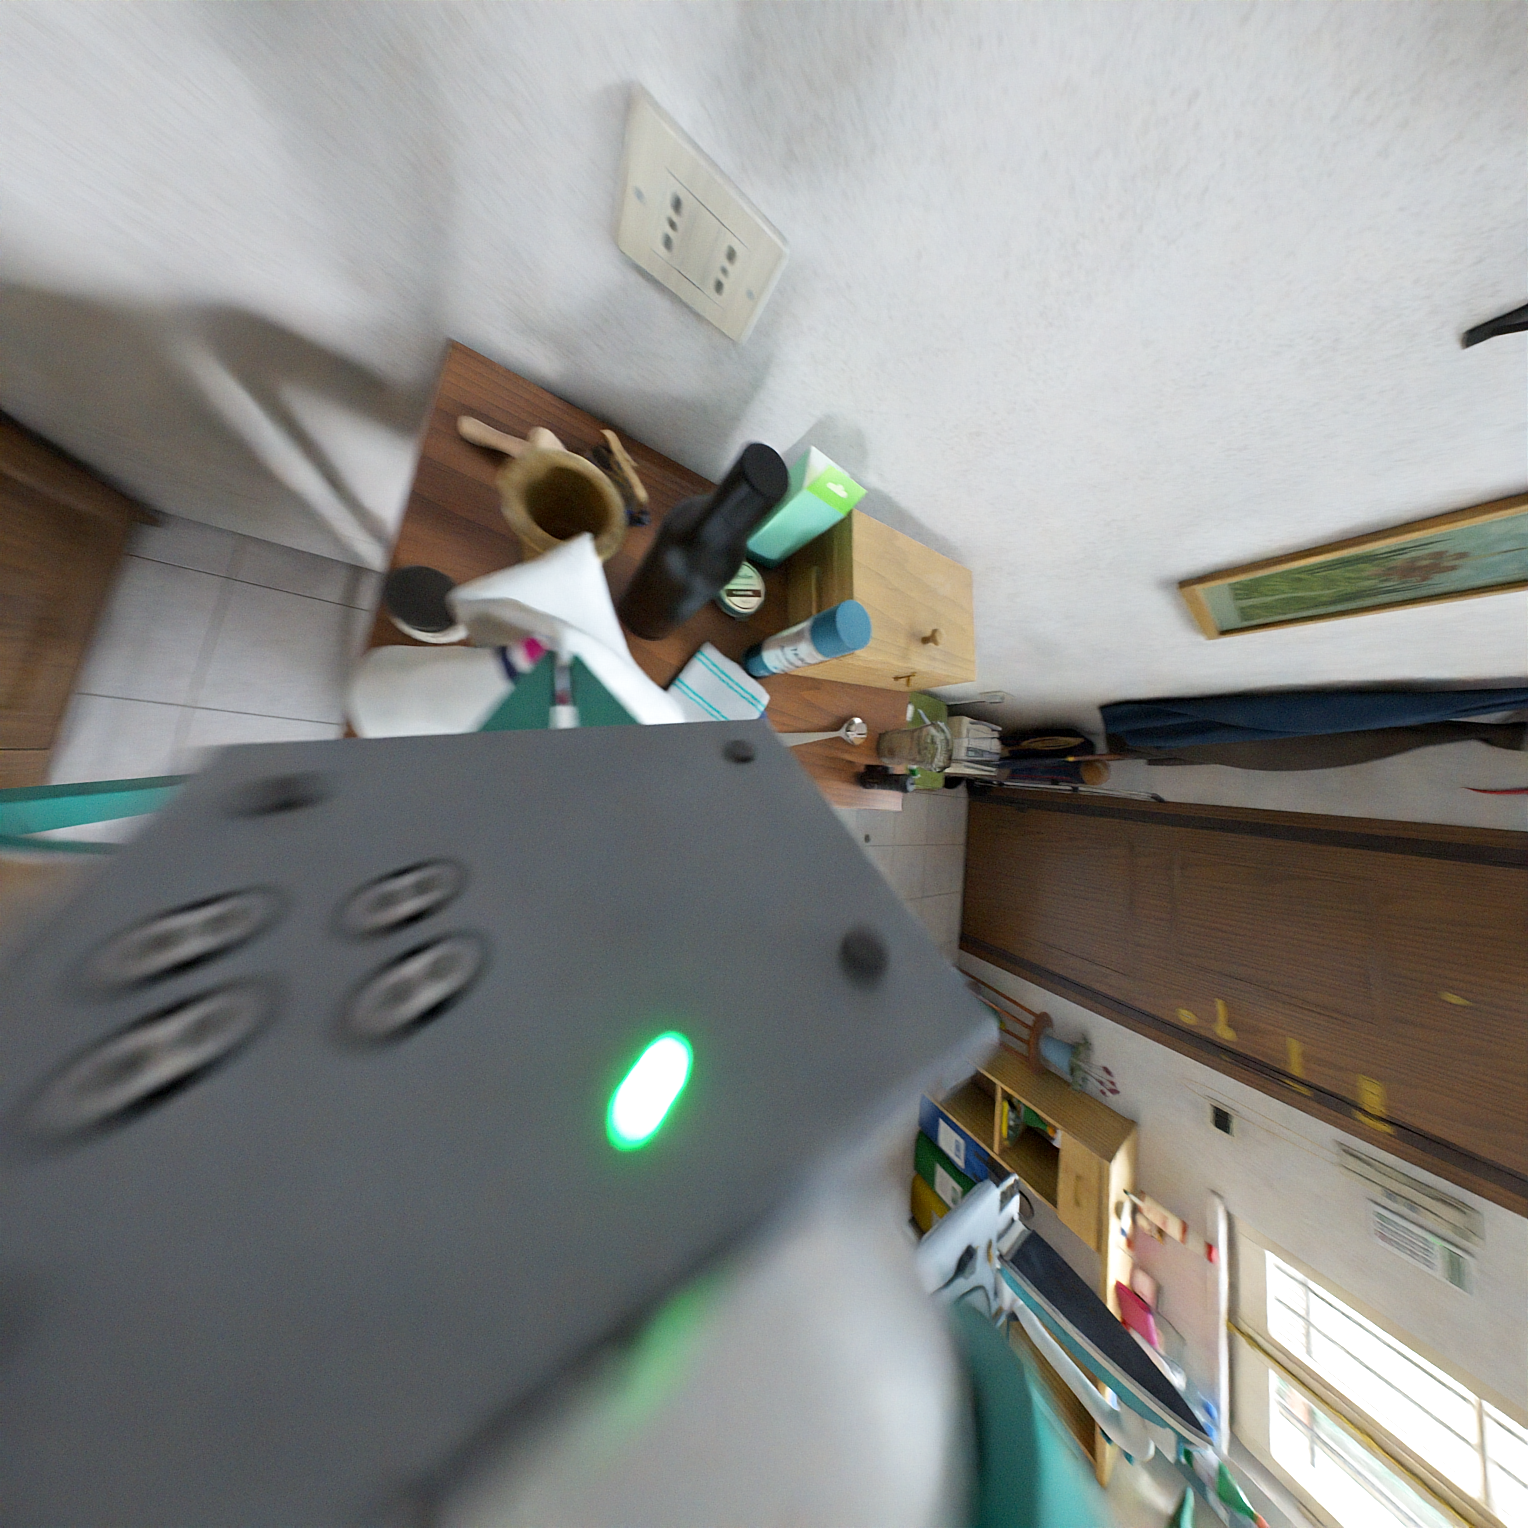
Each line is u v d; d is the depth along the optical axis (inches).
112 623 27.52
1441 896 41.51
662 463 17.84
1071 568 23.36
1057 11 6.76
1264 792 53.93
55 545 22.61
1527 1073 36.30
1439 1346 37.59
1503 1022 37.65
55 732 24.20
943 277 10.73
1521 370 10.87
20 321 14.82
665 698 9.75
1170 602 25.55
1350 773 48.08
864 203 9.49
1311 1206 45.14
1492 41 6.43
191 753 29.34
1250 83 7.18
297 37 7.89
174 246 11.86
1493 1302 35.91
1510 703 29.76
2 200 11.07
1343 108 7.28
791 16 7.13
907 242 10.11
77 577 23.85
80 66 8.50
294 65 8.26
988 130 8.15
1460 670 29.47
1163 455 15.20
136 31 7.98
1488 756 40.71
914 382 13.74
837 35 7.27
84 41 8.16
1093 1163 52.95
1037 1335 26.59
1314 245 9.11
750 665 19.02
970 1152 67.81
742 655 19.70
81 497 23.26
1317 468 14.79
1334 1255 43.31
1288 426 13.40
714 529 9.43
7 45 8.29
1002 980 79.29
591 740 2.58
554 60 7.90
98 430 20.68
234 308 13.60
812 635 14.61
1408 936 42.77
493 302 12.66
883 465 17.61
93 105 9.08
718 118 8.44
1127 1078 60.89
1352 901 46.24
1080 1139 55.10
